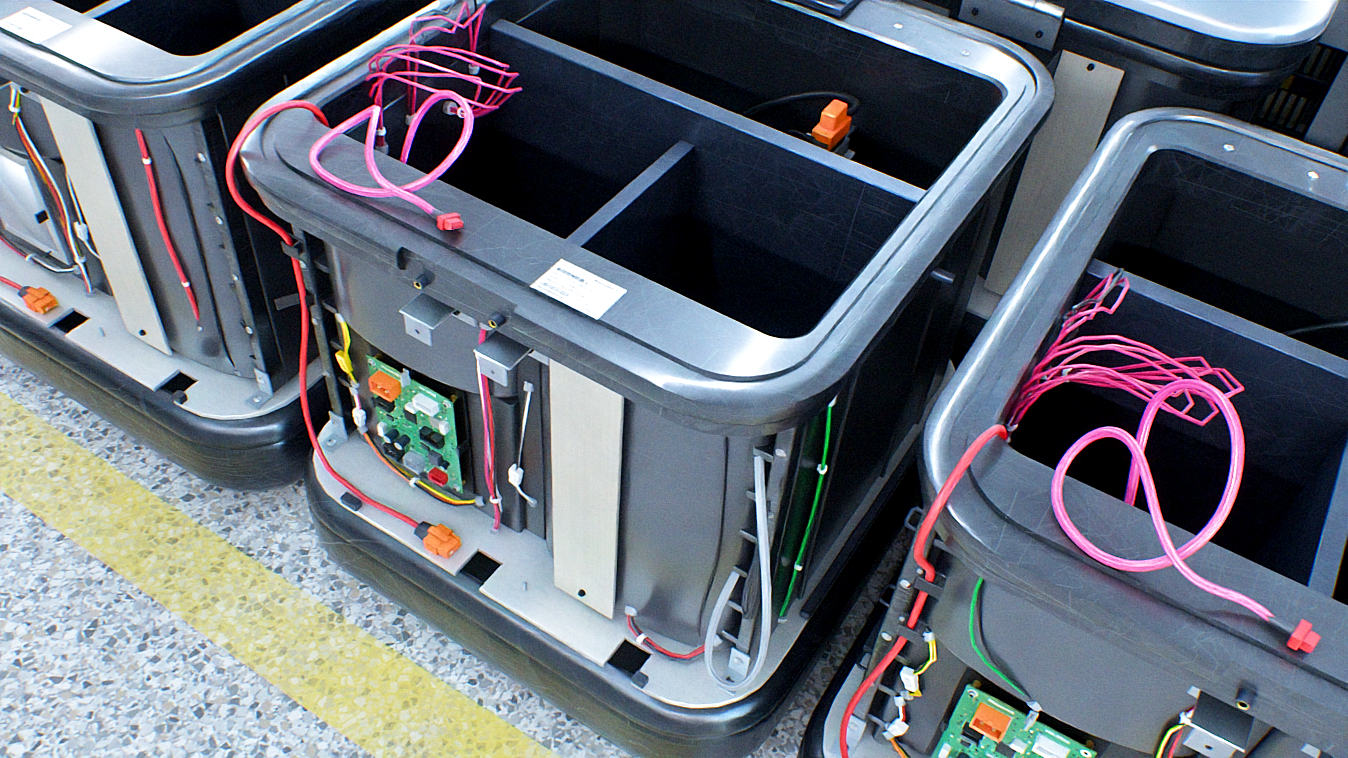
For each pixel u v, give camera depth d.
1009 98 1.015
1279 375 0.862
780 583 0.997
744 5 1.133
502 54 1.103
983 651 0.823
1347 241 0.951
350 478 1.165
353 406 1.163
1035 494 0.707
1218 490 0.955
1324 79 1.636
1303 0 1.056
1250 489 0.938
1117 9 1.084
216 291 1.158
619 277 0.820
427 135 1.085
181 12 1.214
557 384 0.884
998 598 0.782
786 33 1.126
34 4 1.025
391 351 1.015
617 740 1.085
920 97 1.140
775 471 0.841
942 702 0.916
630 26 1.274
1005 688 0.830
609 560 1.002
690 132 1.033
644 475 0.914
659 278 1.100
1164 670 0.668
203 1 1.233
